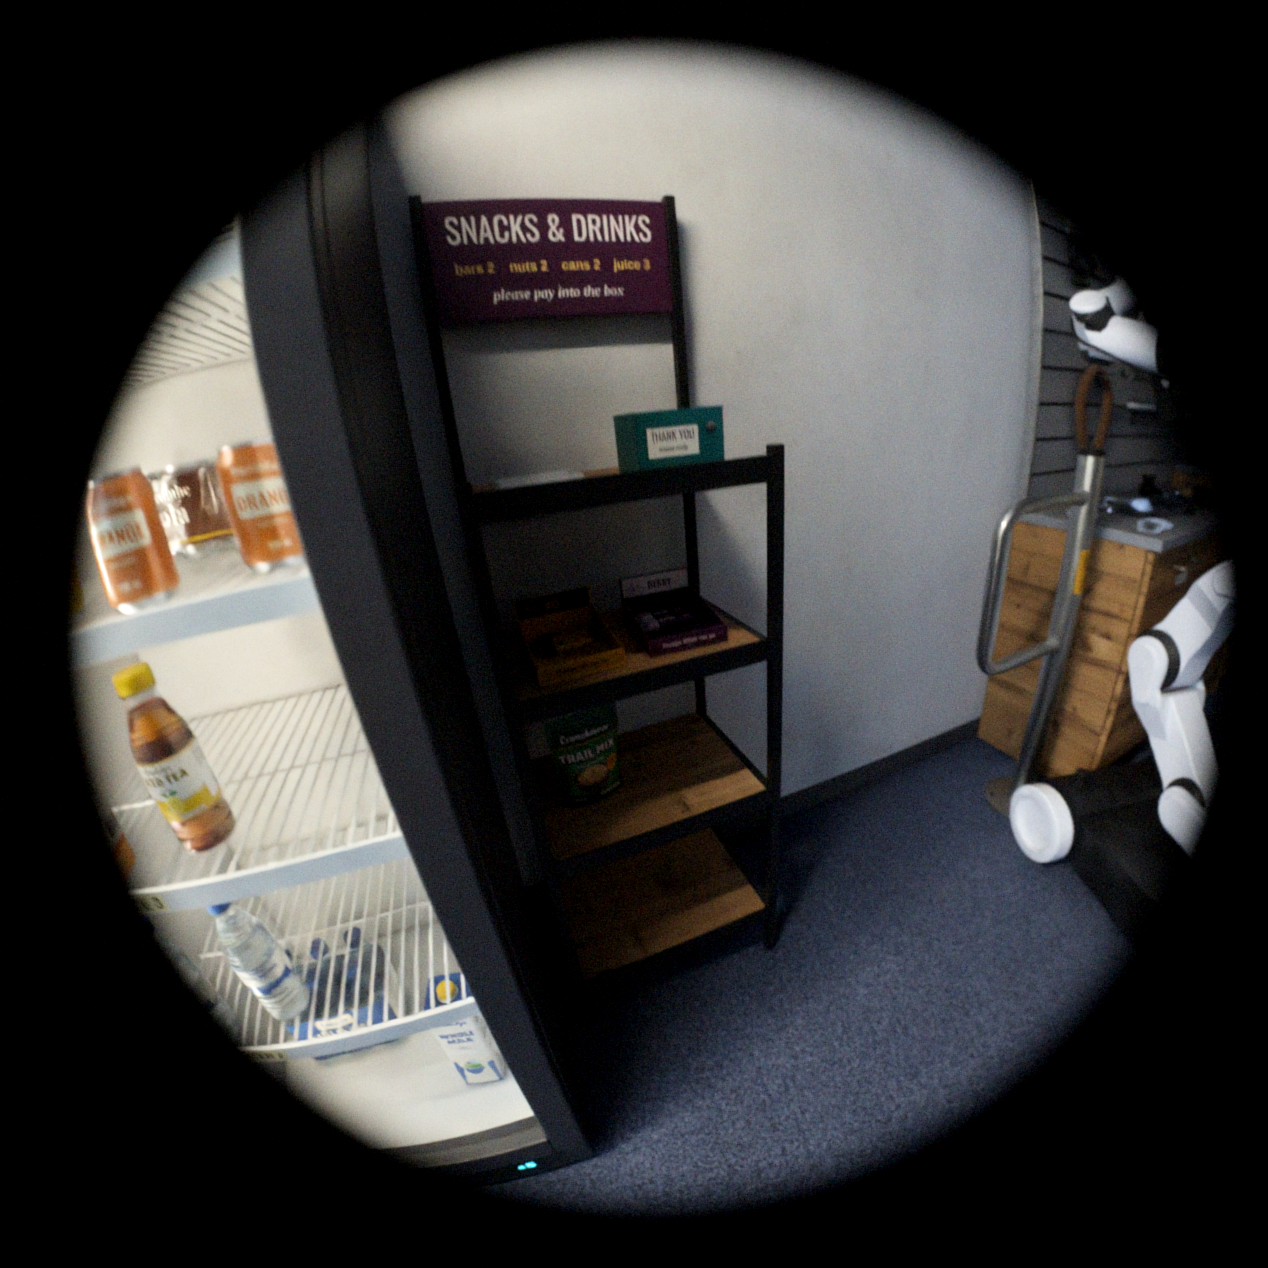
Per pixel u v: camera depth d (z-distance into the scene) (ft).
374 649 1.168
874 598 4.404
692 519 3.395
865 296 3.446
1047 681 4.129
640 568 3.518
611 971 3.094
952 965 3.315
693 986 3.444
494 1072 2.460
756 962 3.567
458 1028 2.265
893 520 4.199
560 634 2.955
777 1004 3.256
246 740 2.673
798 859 4.418
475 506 1.943
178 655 2.406
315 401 0.964
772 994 3.327
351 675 1.167
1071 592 3.796
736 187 2.897
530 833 3.911
